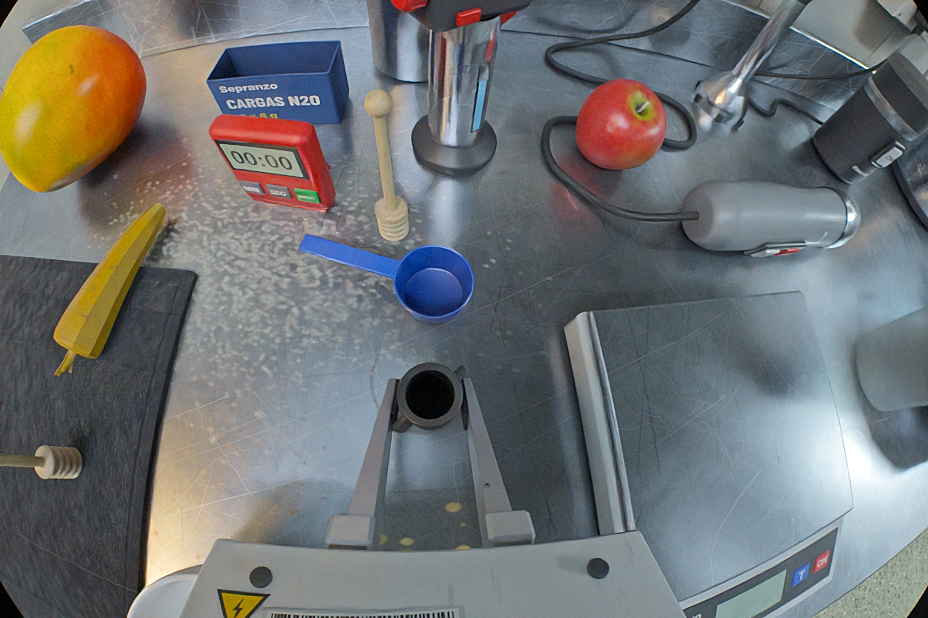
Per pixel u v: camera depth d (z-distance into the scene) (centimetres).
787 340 20.4
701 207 24.1
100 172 24.4
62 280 20.3
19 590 12.2
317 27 32.1
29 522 14.2
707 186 23.7
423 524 18.6
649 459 17.1
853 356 25.3
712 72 37.4
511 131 29.1
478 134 25.5
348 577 8.2
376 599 7.7
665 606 7.4
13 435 16.0
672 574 15.0
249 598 7.1
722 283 26.0
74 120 18.3
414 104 29.2
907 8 20.4
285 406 20.0
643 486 16.6
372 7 24.4
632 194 28.1
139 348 19.6
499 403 21.4
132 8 24.4
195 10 27.1
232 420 19.4
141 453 17.5
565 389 22.0
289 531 17.7
